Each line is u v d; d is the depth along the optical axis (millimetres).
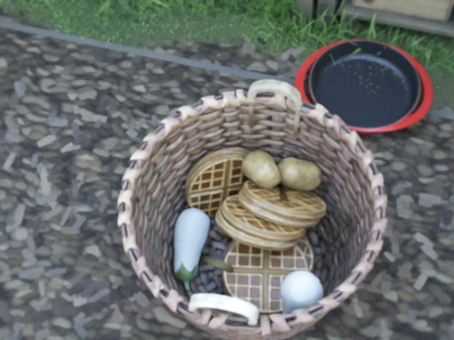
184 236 1462
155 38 1825
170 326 1459
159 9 1855
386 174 1611
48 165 1654
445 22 1726
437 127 1667
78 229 1572
